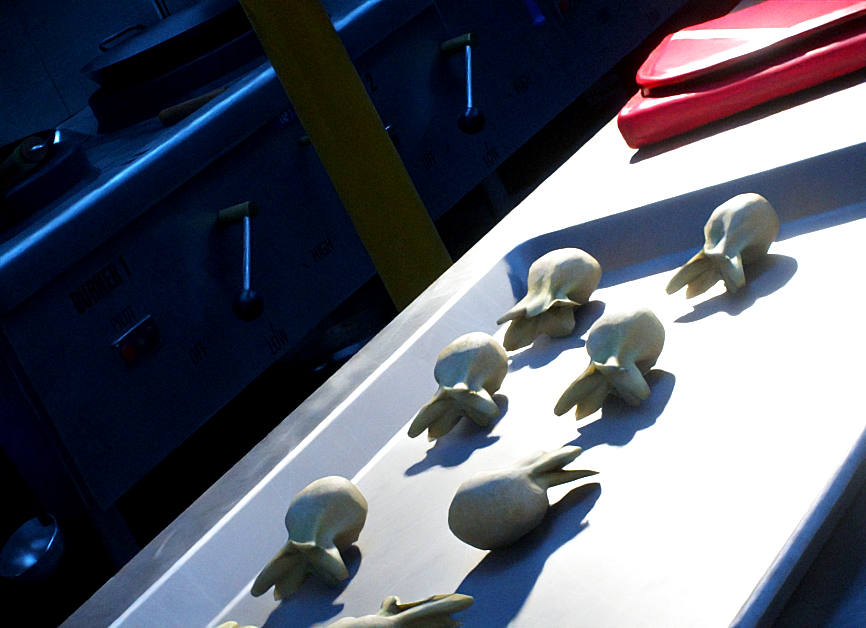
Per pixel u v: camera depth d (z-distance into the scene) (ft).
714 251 3.316
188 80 12.007
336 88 8.001
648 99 4.354
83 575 11.973
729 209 3.368
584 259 3.560
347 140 8.042
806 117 4.042
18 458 9.804
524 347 3.507
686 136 4.318
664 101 4.304
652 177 4.150
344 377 3.858
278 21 7.923
